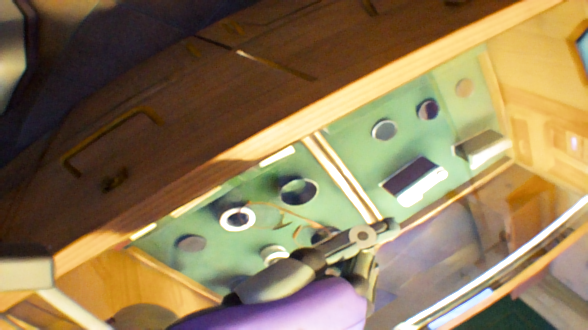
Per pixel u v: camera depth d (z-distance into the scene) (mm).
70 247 260
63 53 911
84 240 261
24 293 266
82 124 609
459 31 272
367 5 389
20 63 719
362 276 194
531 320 2656
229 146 268
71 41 900
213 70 485
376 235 215
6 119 939
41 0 790
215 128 316
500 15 275
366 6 391
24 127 978
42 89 943
